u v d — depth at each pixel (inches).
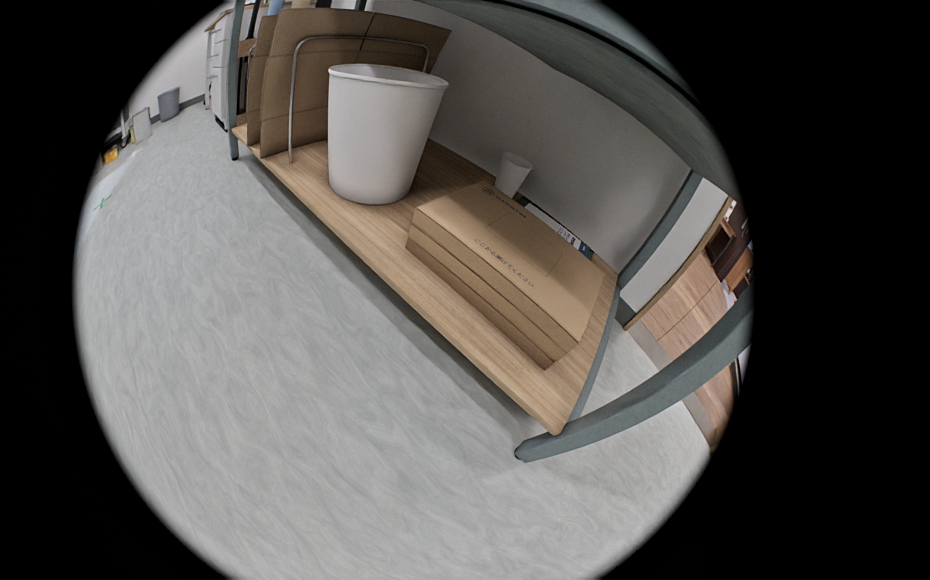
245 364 17.53
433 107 16.98
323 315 21.75
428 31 21.64
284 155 25.32
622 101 11.49
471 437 18.03
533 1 3.79
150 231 22.05
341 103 15.52
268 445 14.53
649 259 23.13
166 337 16.28
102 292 15.08
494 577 10.53
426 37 22.50
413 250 19.29
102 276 16.00
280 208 28.59
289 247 25.34
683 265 19.29
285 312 21.06
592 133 21.68
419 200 24.10
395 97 14.73
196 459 11.78
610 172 22.51
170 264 20.47
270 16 12.63
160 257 20.53
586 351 17.55
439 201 18.15
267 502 11.93
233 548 8.40
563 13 3.57
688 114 3.25
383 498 14.20
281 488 12.92
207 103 49.64
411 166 20.81
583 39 4.15
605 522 13.14
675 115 4.51
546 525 13.62
